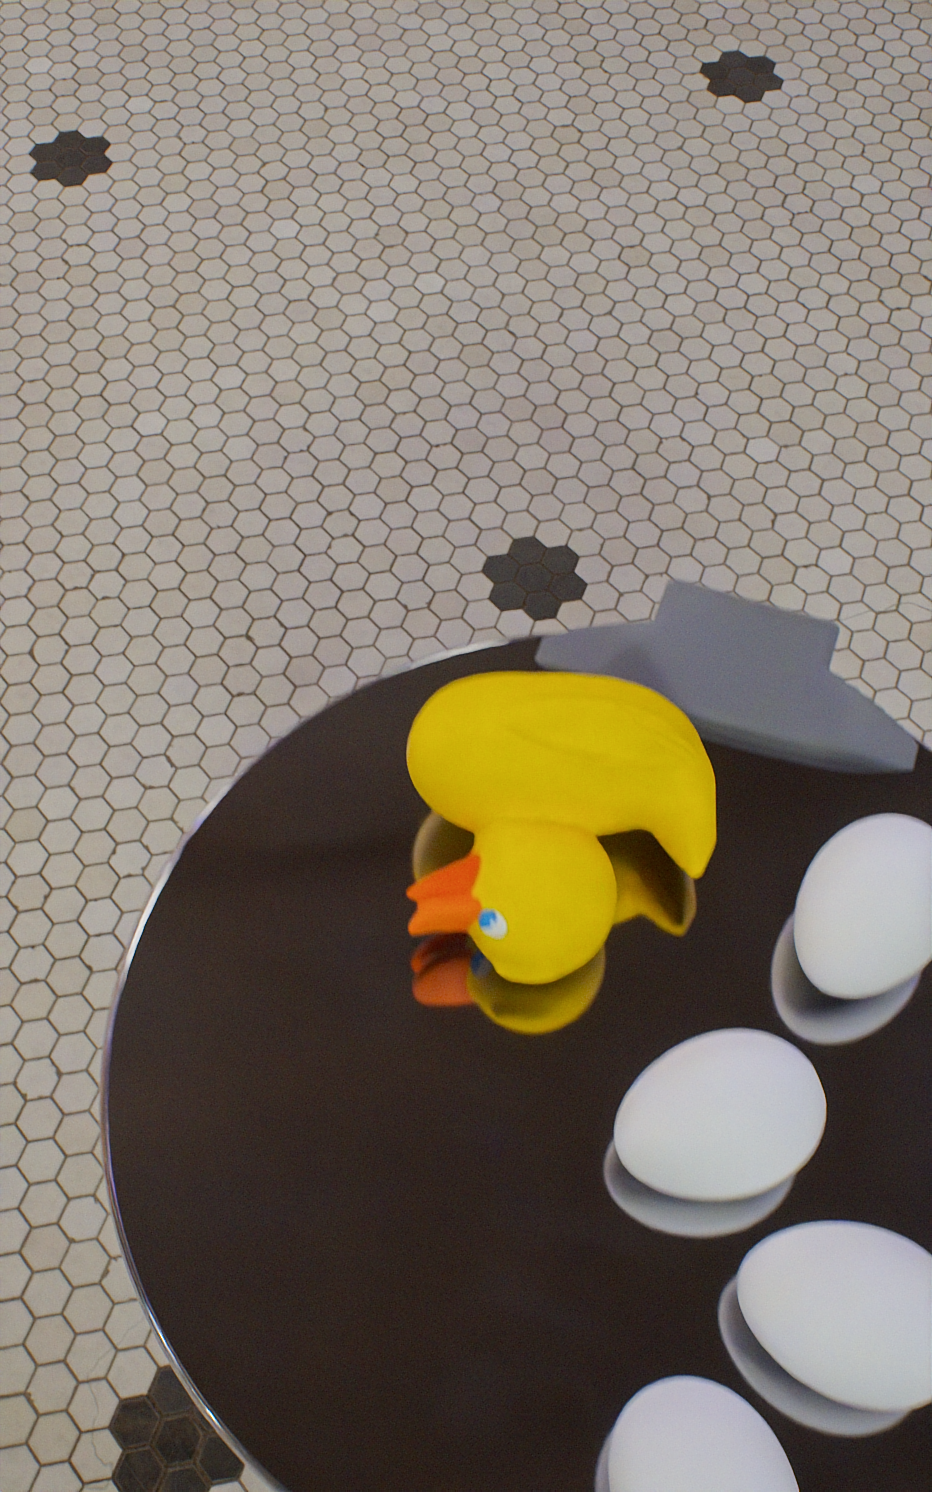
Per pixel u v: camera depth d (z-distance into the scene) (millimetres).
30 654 1273
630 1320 413
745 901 476
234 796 497
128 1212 429
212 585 1308
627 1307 415
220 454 1384
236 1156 437
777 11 1714
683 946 469
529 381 1427
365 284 1496
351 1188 432
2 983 1123
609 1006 459
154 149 1602
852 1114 441
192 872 483
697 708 504
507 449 1384
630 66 1666
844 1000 459
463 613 1291
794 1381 405
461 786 444
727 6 1719
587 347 1449
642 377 1428
